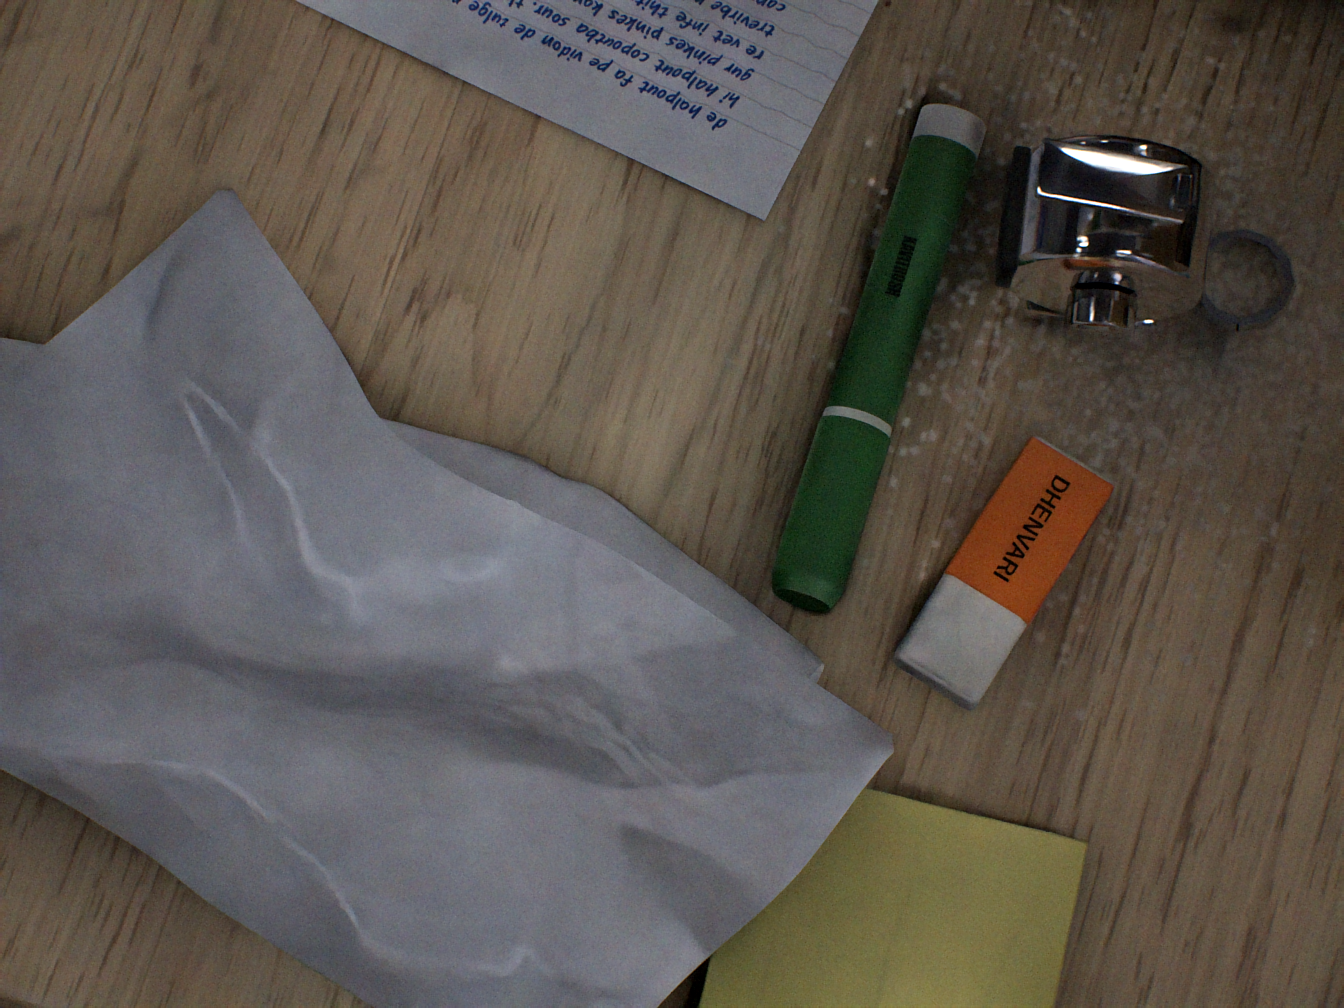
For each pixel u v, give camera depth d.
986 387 0.801
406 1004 0.736
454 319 0.803
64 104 0.815
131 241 0.807
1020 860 0.763
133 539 0.771
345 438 0.750
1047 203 0.770
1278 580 0.790
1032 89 0.819
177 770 0.726
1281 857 0.774
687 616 0.765
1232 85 0.820
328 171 0.812
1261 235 0.807
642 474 0.794
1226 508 0.794
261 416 0.760
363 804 0.719
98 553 0.765
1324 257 0.810
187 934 0.766
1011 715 0.781
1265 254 0.810
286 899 0.732
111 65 0.818
